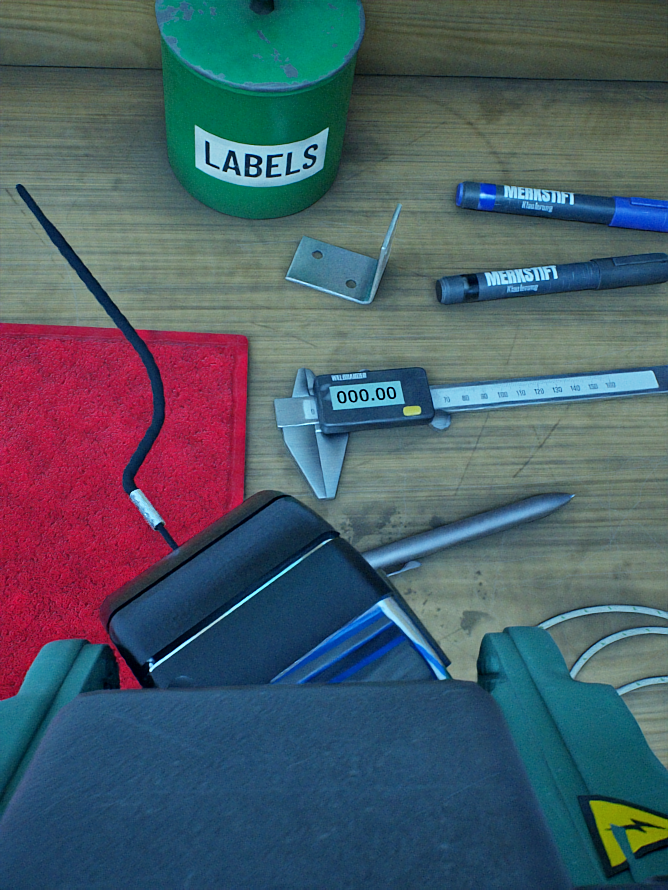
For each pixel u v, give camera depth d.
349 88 0.504
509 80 0.617
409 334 0.525
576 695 0.135
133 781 0.058
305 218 0.551
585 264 0.540
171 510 0.461
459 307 0.537
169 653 0.152
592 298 0.550
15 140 0.550
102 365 0.490
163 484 0.466
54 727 0.066
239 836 0.053
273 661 0.147
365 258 0.541
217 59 0.461
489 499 0.488
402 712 0.066
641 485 0.502
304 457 0.482
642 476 0.504
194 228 0.539
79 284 0.514
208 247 0.534
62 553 0.446
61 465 0.464
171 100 0.501
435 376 0.516
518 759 0.062
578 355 0.532
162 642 0.152
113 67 0.580
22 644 0.426
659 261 0.543
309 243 0.540
